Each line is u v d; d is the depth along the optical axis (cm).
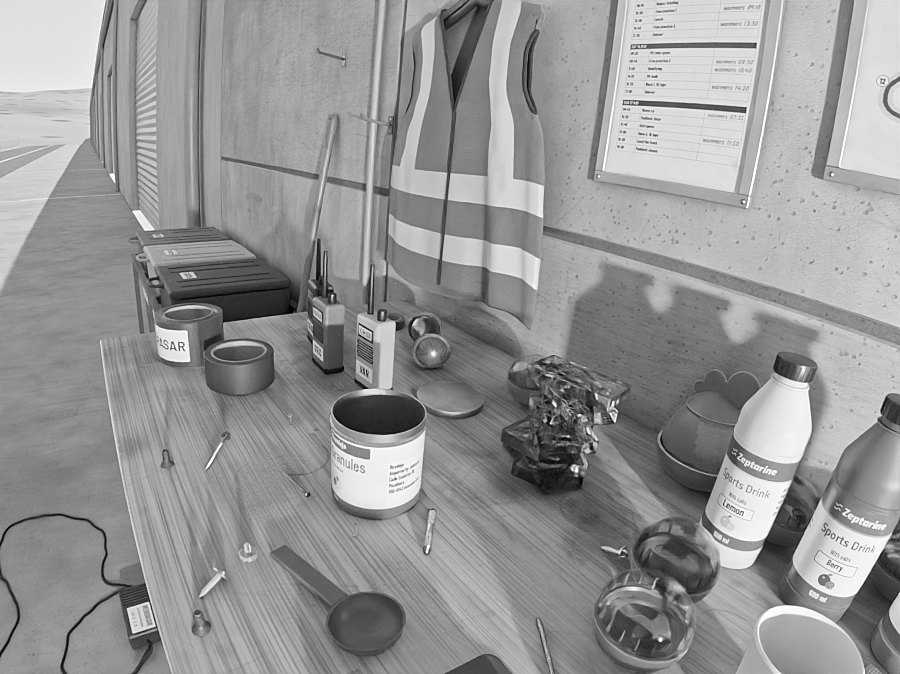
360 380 77.0
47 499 155.4
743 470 44.2
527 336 92.0
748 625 40.1
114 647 110.7
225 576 40.0
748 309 59.7
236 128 220.0
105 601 123.2
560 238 83.0
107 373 72.5
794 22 48.5
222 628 36.1
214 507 49.1
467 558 46.7
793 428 41.0
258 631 36.5
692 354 66.9
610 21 67.7
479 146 85.6
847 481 37.0
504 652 37.2
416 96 98.2
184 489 50.9
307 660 34.7
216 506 49.3
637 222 70.7
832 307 51.9
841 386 51.7
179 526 45.8
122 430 59.2
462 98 86.9
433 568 45.1
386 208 124.2
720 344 63.4
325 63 140.5
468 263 92.5
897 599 35.4
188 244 208.3
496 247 84.3
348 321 104.6
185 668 32.2
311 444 61.9
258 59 187.0
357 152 132.0
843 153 47.1
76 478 168.7
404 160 104.5
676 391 69.6
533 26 73.0
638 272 71.9
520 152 79.2
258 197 204.1
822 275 52.0
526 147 78.3
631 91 66.9
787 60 50.3
